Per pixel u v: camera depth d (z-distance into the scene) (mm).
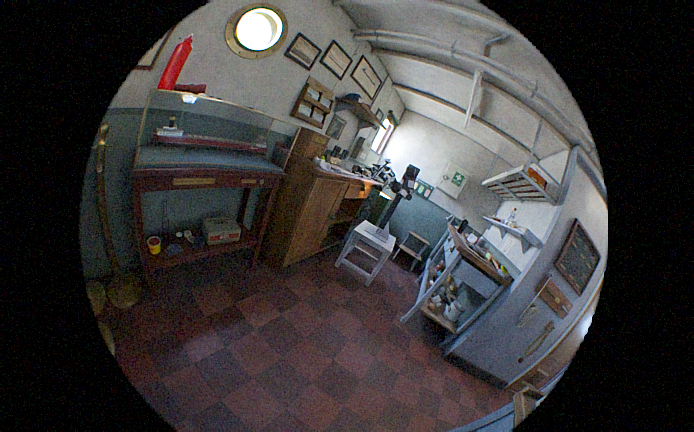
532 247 940
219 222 1071
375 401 762
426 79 1408
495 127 1417
